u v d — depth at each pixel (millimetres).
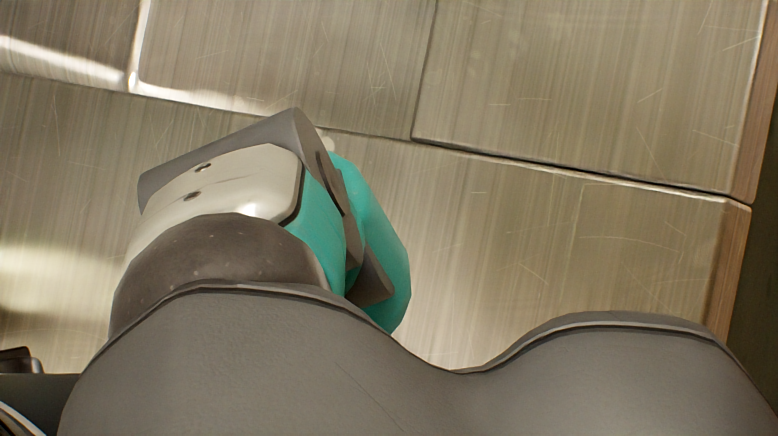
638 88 553
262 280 144
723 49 539
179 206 162
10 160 695
